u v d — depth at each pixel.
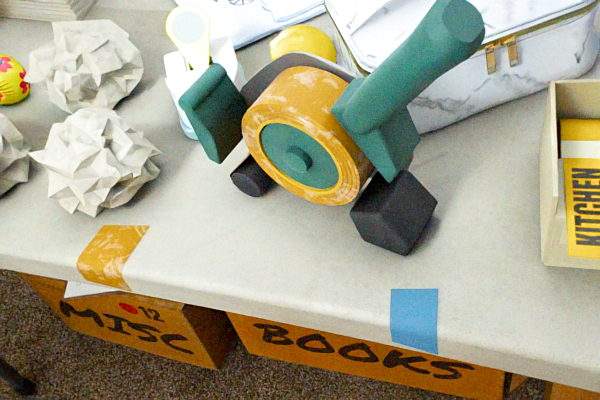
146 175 0.617
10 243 0.635
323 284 0.537
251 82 0.569
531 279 0.506
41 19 0.890
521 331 0.480
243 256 0.571
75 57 0.690
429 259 0.534
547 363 0.472
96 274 0.604
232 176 0.604
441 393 1.218
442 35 0.361
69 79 0.682
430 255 0.536
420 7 0.621
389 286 0.524
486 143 0.603
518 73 0.614
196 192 0.633
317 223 0.580
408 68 0.391
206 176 0.644
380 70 0.416
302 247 0.565
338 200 0.536
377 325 0.512
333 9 0.653
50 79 0.691
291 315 0.546
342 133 0.478
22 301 1.546
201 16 0.671
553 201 0.452
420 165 0.601
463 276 0.518
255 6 0.809
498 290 0.505
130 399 1.329
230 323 1.329
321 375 1.283
